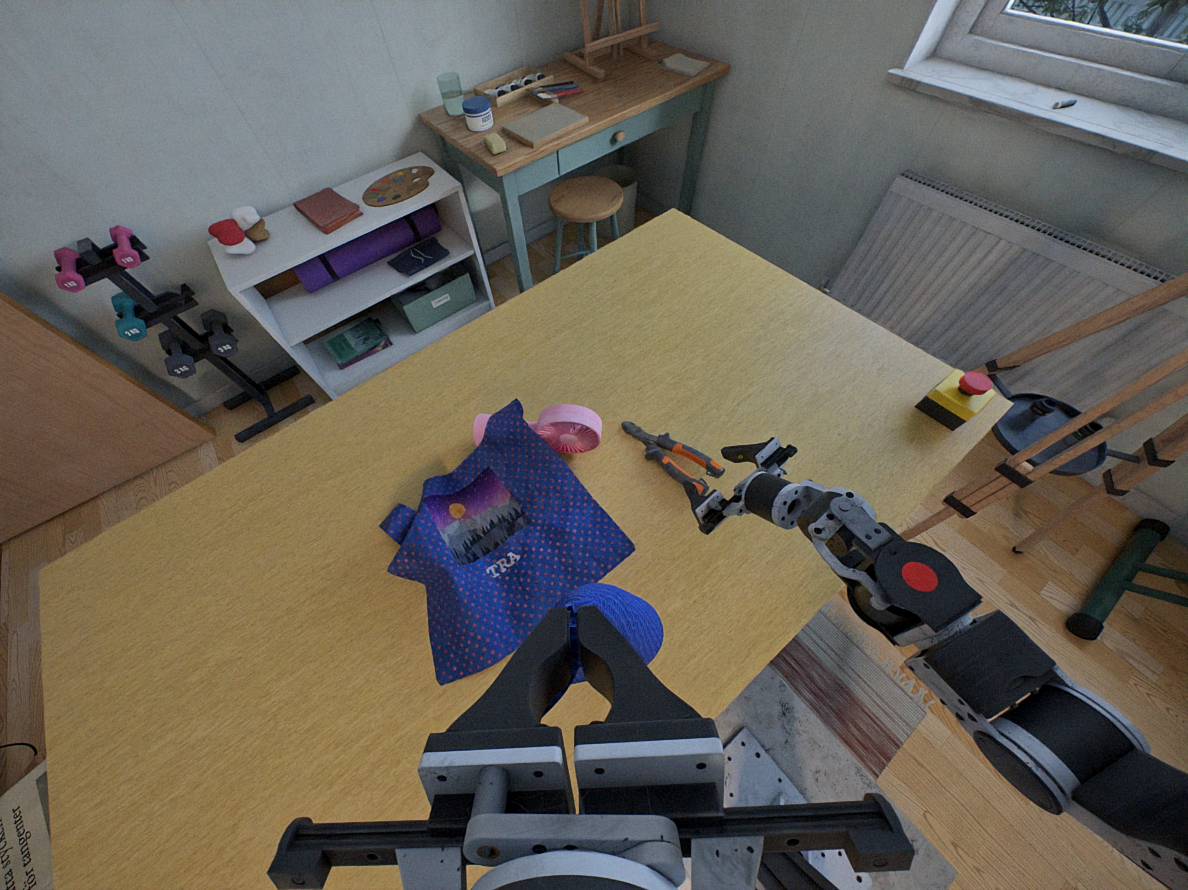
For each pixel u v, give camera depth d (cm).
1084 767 28.7
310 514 70.6
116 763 54.1
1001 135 111.6
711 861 10.6
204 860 48.4
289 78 129.8
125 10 103.4
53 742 55.8
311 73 132.1
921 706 110.9
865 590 40.7
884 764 105.1
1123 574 118.4
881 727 108.9
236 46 118.7
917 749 106.4
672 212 106.6
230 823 50.0
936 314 140.7
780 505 47.4
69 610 65.2
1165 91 95.8
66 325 137.3
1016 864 94.2
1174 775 26.3
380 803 49.9
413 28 139.5
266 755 53.3
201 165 131.2
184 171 129.7
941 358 147.2
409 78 148.3
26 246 120.1
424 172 155.2
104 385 139.4
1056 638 116.2
